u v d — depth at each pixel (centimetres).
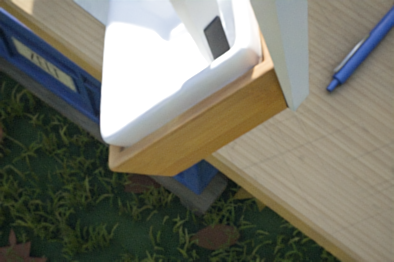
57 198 135.3
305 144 59.3
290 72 34.3
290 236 134.8
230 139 39.7
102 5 64.2
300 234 134.9
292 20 32.2
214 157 59.8
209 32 36.5
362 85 61.0
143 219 136.6
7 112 144.8
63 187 135.8
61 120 143.9
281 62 33.7
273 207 59.5
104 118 39.6
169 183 134.1
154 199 135.2
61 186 139.2
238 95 36.4
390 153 58.9
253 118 38.5
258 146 59.4
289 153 59.1
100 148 138.6
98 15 63.8
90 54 62.6
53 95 140.7
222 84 36.6
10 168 140.7
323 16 63.3
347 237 56.6
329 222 57.1
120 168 39.4
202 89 36.6
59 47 64.6
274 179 58.4
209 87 36.6
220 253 134.1
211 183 133.9
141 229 136.0
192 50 42.2
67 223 136.7
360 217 57.2
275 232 135.1
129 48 43.3
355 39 62.5
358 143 59.3
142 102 41.1
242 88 36.0
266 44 33.3
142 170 40.2
